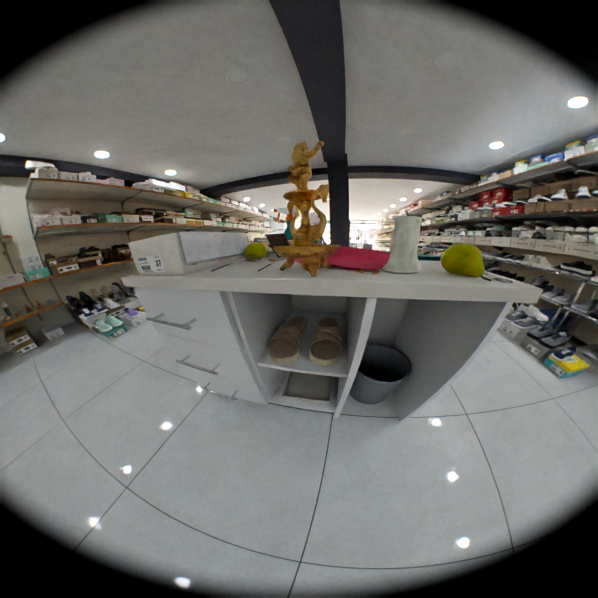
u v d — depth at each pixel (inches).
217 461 12.56
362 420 19.23
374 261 13.03
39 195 24.02
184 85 14.79
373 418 19.31
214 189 104.17
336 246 8.78
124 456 9.60
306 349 19.09
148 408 19.40
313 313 28.93
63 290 44.40
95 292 50.10
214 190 104.57
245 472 11.42
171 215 83.06
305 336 21.91
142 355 33.92
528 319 28.00
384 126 38.08
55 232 33.09
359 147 57.00
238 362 15.61
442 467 8.94
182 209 107.07
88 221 39.88
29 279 23.75
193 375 21.48
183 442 14.61
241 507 6.49
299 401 20.80
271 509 6.55
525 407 12.11
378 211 230.58
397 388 22.63
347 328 21.71
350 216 294.99
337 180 72.74
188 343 16.45
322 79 16.26
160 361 32.56
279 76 16.79
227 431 17.67
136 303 58.05
